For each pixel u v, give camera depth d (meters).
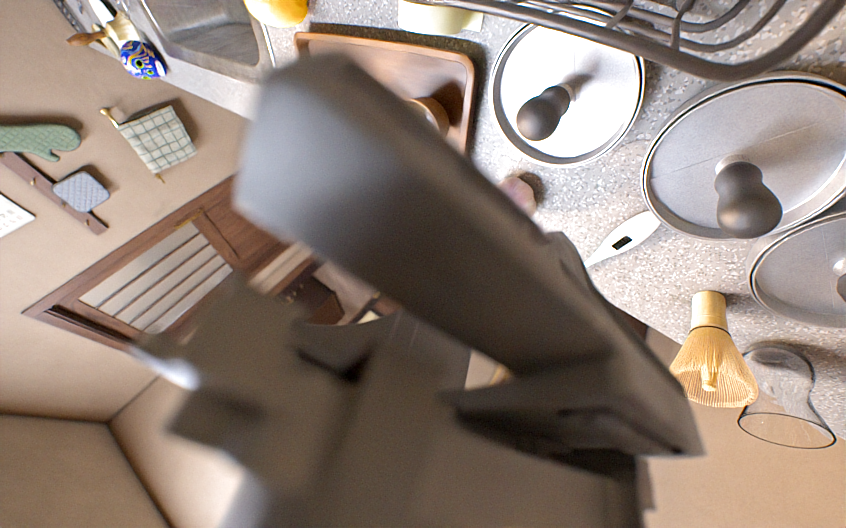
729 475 0.515
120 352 1.725
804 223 0.149
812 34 0.060
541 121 0.160
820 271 0.164
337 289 4.458
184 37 0.530
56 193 1.068
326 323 4.870
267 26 0.334
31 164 0.977
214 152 1.692
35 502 1.045
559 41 0.178
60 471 1.261
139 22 0.538
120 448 1.754
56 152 1.031
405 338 0.115
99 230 1.308
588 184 0.250
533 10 0.099
